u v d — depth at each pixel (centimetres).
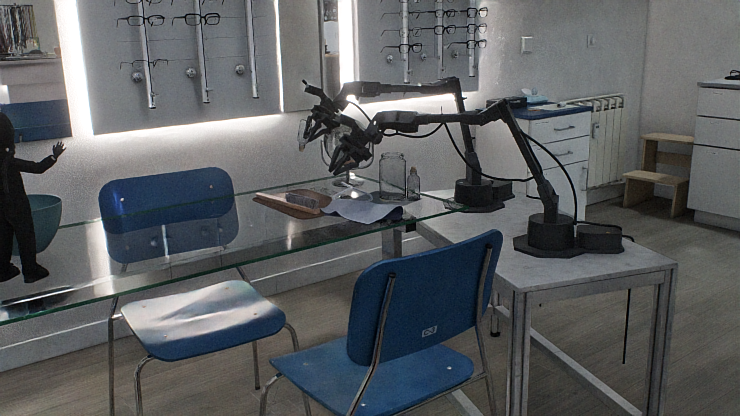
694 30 453.2
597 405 235.9
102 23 256.8
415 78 352.0
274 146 321.1
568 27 429.1
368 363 145.9
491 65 395.4
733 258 370.0
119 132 268.5
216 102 290.0
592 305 315.4
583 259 188.8
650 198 486.4
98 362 273.1
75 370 267.3
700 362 262.8
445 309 153.1
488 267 158.7
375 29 331.2
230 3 285.1
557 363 241.1
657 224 430.7
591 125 446.5
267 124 316.6
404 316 145.8
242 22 289.9
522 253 194.5
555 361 242.2
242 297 216.7
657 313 190.6
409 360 176.0
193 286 310.5
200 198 222.0
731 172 404.3
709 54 448.3
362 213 196.7
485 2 382.9
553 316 305.0
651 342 193.1
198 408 239.4
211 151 302.8
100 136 273.2
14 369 269.1
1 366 266.7
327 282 349.4
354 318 139.2
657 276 184.4
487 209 235.1
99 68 259.3
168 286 303.2
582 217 406.1
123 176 281.8
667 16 466.0
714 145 409.4
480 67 390.5
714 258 370.6
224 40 286.7
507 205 242.7
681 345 276.3
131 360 274.1
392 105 358.1
